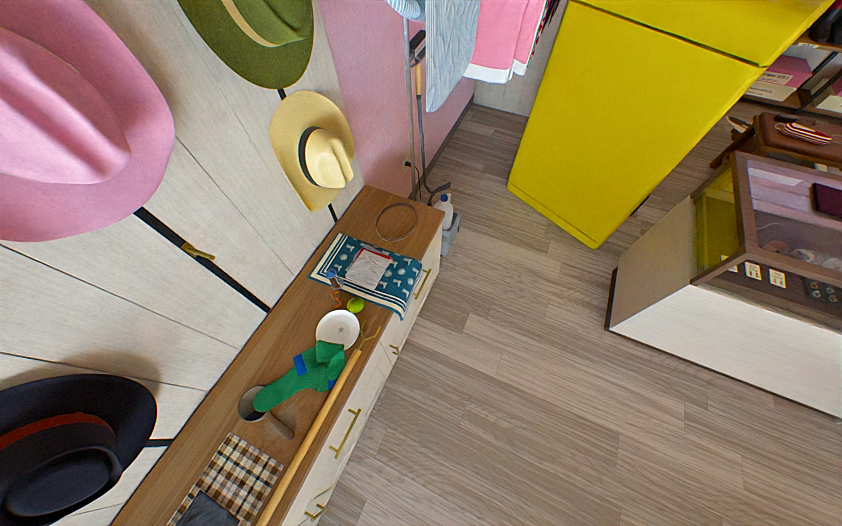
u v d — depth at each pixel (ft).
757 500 4.423
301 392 3.236
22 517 1.686
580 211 6.287
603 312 5.930
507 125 8.950
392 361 4.980
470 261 6.552
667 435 4.853
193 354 2.865
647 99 4.304
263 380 3.301
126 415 2.295
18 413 1.767
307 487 3.129
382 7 3.720
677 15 3.603
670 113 4.197
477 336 5.705
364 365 3.413
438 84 3.290
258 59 2.244
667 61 3.908
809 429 4.880
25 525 1.680
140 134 1.776
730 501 4.419
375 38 3.812
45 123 1.199
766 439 4.814
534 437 4.853
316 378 3.259
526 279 6.317
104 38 1.476
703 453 4.724
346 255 4.115
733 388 5.204
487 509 4.394
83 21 1.408
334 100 3.415
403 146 5.810
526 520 4.327
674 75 3.935
